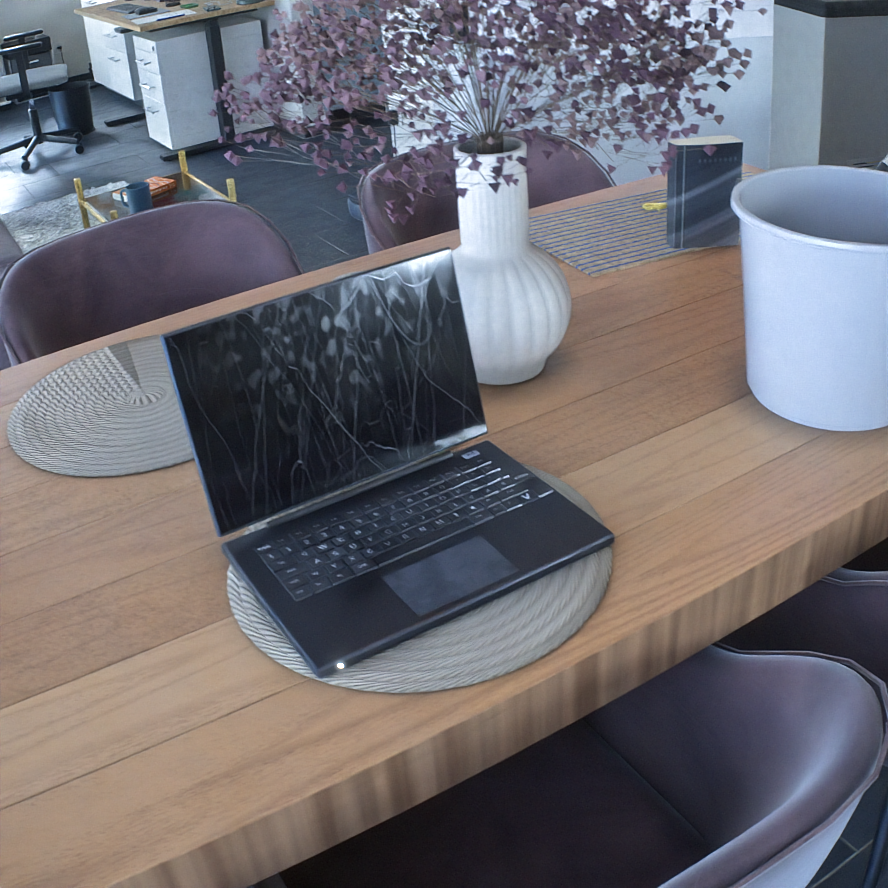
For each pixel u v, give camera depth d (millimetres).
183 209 1963
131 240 1919
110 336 1561
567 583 995
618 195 1926
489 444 1186
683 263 1634
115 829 776
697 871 670
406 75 1021
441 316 1133
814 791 718
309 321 1060
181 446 1261
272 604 975
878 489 1085
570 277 1614
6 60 6836
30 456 1267
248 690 905
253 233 1959
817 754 811
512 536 1038
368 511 1091
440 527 1059
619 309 1505
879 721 778
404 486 1127
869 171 1243
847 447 1159
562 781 1144
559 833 1082
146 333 1558
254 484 1064
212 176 4844
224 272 1996
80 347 1537
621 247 1696
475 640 937
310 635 934
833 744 783
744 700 981
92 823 781
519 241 1258
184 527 1123
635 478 1141
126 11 5164
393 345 1112
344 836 844
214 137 5311
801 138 3710
